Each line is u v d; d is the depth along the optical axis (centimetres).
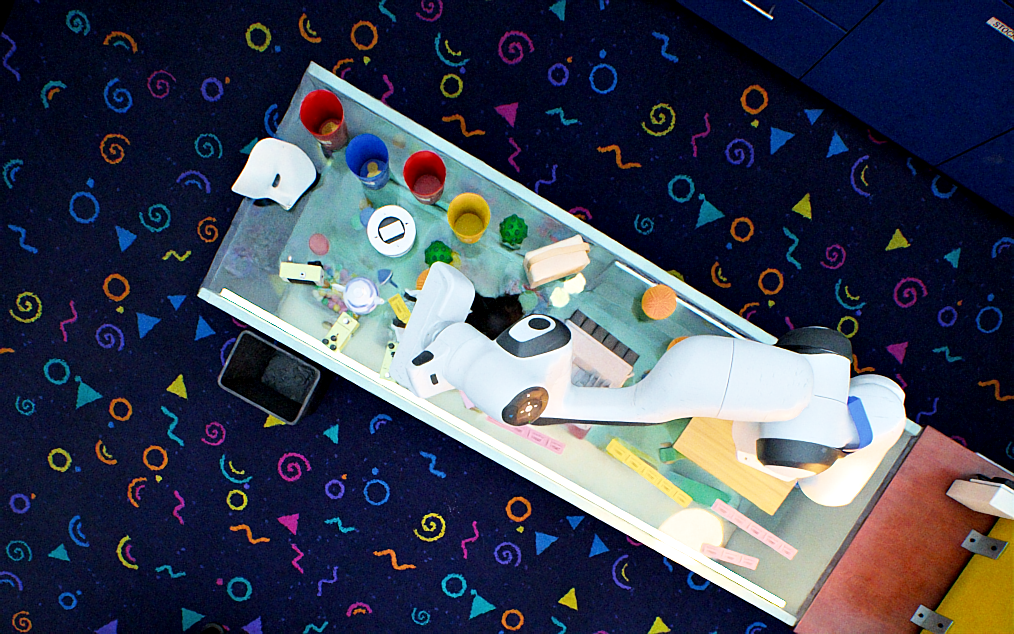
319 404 229.0
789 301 226.1
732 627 243.9
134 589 238.1
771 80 215.1
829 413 77.4
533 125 216.1
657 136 217.3
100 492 232.5
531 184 219.0
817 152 218.8
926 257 224.6
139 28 209.8
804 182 220.2
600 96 215.1
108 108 213.2
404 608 240.8
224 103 213.6
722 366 72.9
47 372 225.8
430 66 212.9
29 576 236.8
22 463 230.5
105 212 218.1
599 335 132.6
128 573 237.2
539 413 79.3
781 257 223.8
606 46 212.8
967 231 223.5
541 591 240.6
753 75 214.8
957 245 224.1
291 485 233.2
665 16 211.7
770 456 80.8
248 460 231.6
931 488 142.7
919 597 146.5
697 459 140.0
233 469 232.0
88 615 239.4
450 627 242.1
